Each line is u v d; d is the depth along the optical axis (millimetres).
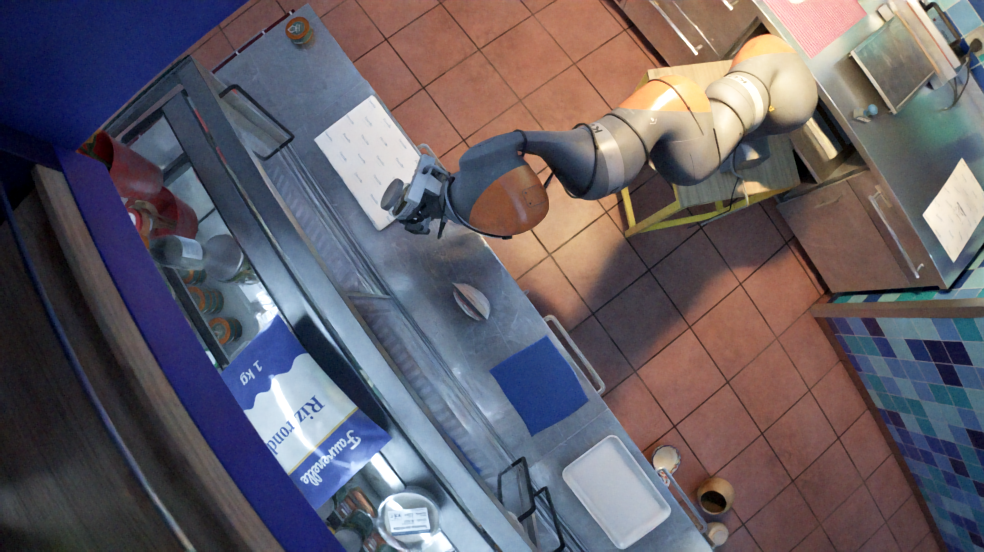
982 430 1523
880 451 2296
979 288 1362
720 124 1109
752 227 2389
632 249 2380
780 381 2330
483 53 2455
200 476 421
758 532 2269
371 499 1402
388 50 2457
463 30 2465
